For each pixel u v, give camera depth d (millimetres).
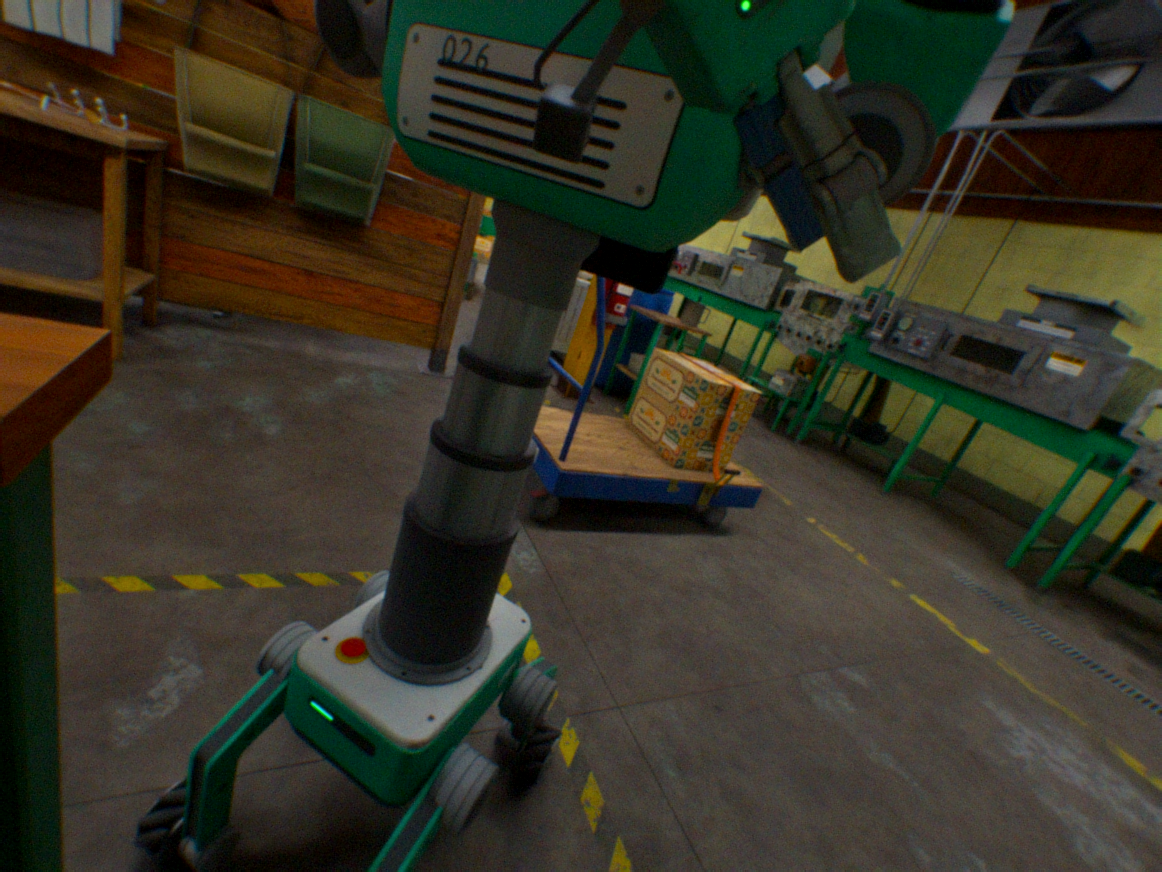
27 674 337
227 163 2305
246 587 1265
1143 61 3910
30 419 248
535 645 1388
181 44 2169
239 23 2210
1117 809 1515
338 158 2382
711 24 177
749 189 500
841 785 1281
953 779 1419
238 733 701
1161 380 3030
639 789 1104
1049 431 3094
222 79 2092
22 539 305
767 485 3231
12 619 311
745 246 7551
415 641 709
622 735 1214
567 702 1251
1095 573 3292
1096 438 2910
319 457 1907
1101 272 4113
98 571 1177
